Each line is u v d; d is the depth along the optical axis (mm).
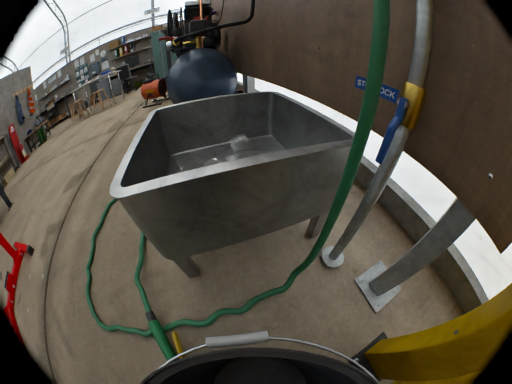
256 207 285
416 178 467
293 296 373
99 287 316
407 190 514
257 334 163
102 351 169
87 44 2599
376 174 252
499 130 58
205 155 566
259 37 578
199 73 623
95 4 1591
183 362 101
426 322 238
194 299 357
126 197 174
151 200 199
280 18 404
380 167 240
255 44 634
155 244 255
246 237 333
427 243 211
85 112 2949
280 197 293
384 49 97
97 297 289
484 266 180
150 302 329
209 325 310
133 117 1529
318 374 152
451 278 280
